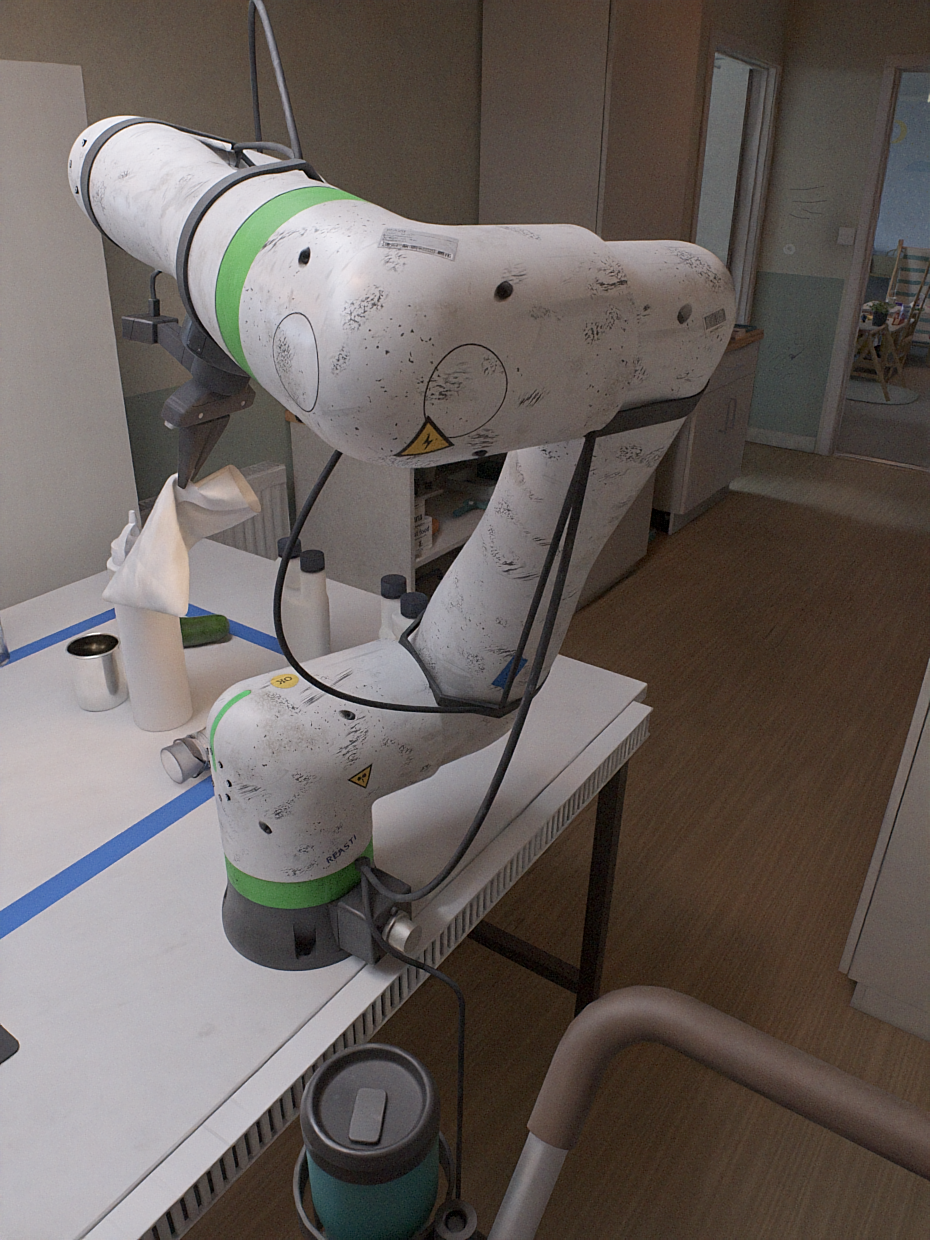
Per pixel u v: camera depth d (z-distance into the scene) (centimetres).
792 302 497.9
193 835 94.4
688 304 51.7
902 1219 133.3
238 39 193.0
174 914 84.1
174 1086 67.9
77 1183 60.6
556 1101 48.4
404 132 244.1
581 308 46.0
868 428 577.4
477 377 43.2
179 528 98.8
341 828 74.9
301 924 78.4
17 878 87.7
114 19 168.9
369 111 231.2
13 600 154.3
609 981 176.2
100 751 107.6
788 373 513.4
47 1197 59.6
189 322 85.5
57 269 144.5
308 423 46.6
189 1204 61.8
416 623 82.7
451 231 44.7
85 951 79.7
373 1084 49.9
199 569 156.9
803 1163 142.0
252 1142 66.5
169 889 87.1
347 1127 47.4
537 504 63.2
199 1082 68.3
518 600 69.8
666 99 269.4
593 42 239.4
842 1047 162.2
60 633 134.5
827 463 502.4
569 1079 48.5
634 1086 155.1
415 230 44.0
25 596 156.1
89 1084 67.7
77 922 82.8
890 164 1035.1
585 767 107.1
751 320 514.7
